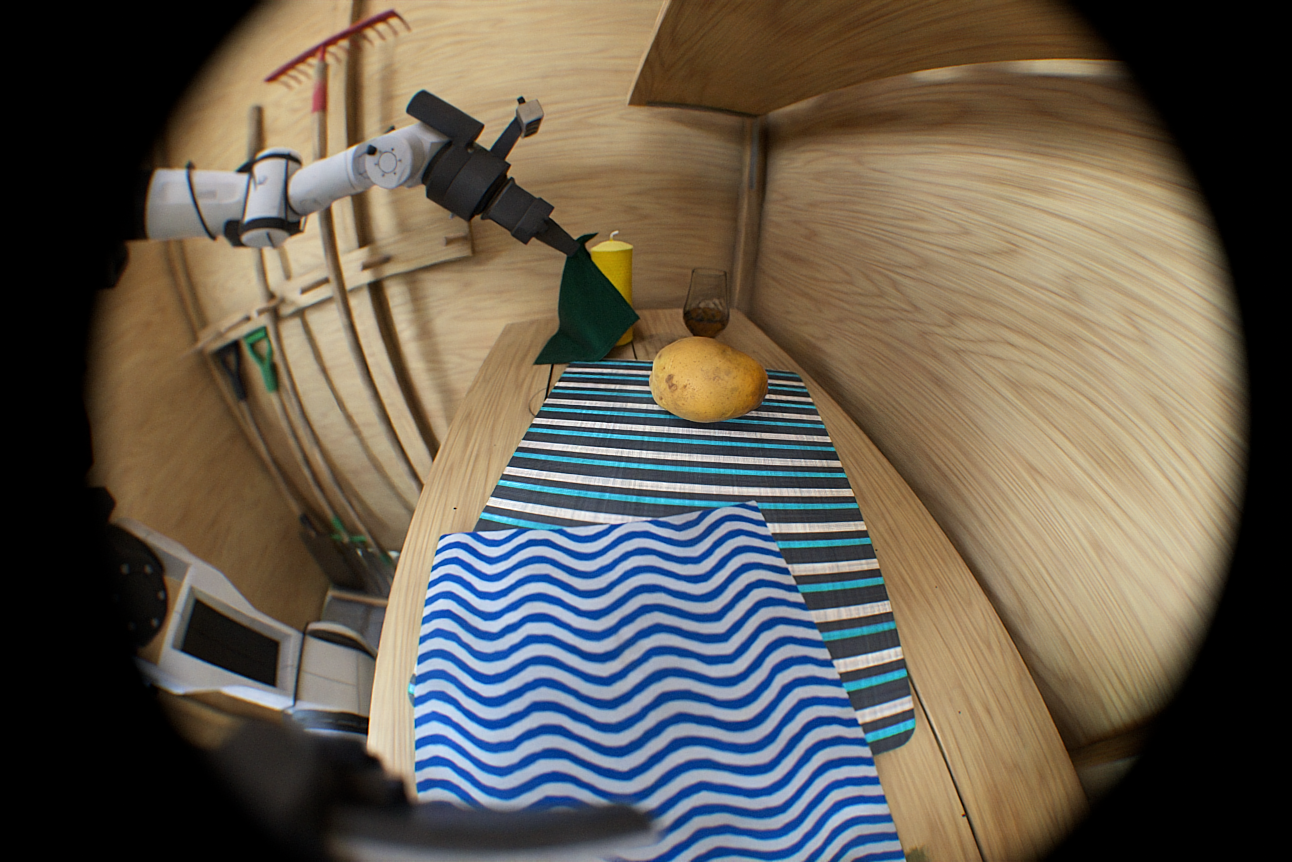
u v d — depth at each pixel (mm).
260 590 404
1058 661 80
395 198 385
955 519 227
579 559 201
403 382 600
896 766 80
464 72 279
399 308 515
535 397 360
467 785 74
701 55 194
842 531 220
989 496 190
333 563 723
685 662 149
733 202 541
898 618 159
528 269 549
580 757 100
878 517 231
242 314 311
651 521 230
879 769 82
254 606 355
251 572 392
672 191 512
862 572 190
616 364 419
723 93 300
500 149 264
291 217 188
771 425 325
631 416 331
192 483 239
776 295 540
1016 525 158
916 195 215
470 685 122
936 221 204
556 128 399
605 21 275
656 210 530
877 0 58
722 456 287
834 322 400
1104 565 69
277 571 507
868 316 334
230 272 266
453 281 521
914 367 276
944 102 130
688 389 279
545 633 157
